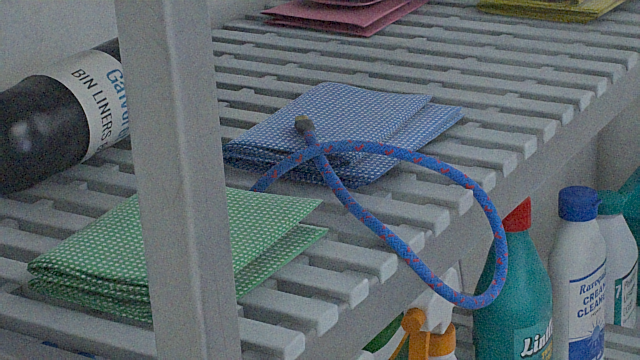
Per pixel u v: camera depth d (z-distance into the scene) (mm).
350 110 1003
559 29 1237
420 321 1078
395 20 1271
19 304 793
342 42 1238
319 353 765
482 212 930
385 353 1377
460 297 842
